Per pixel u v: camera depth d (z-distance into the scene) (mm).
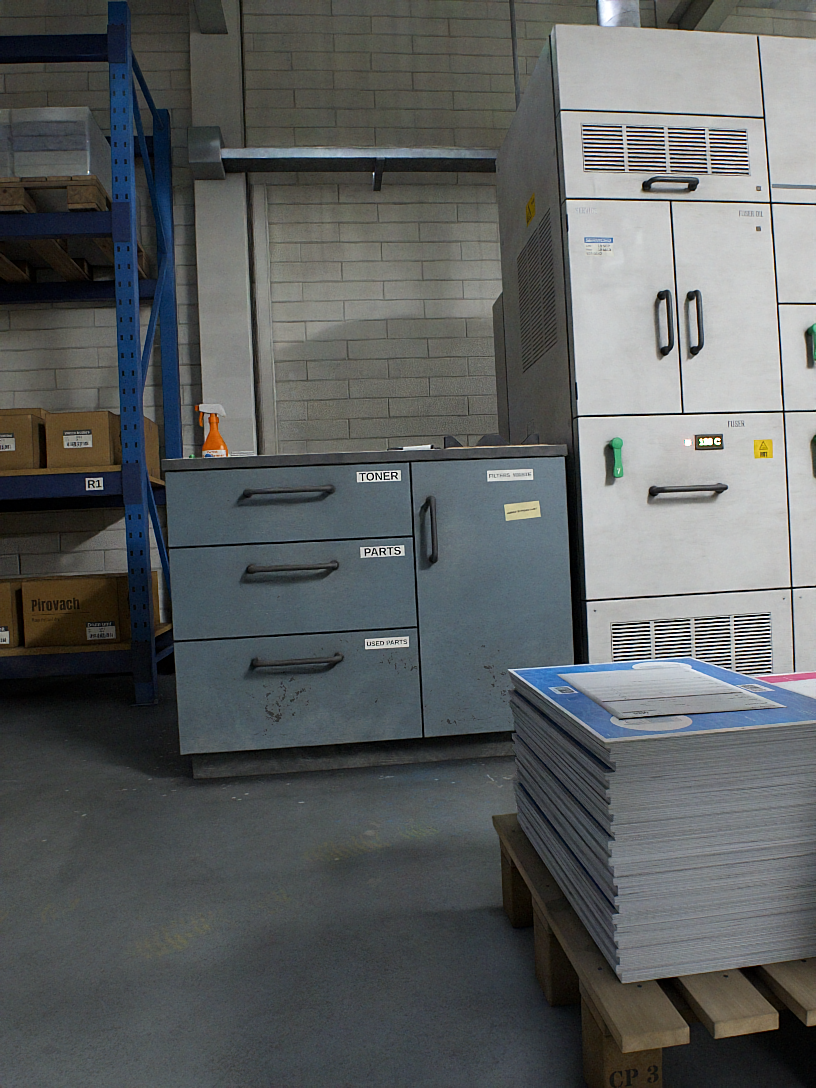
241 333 3795
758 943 783
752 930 782
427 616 1995
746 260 2083
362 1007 966
